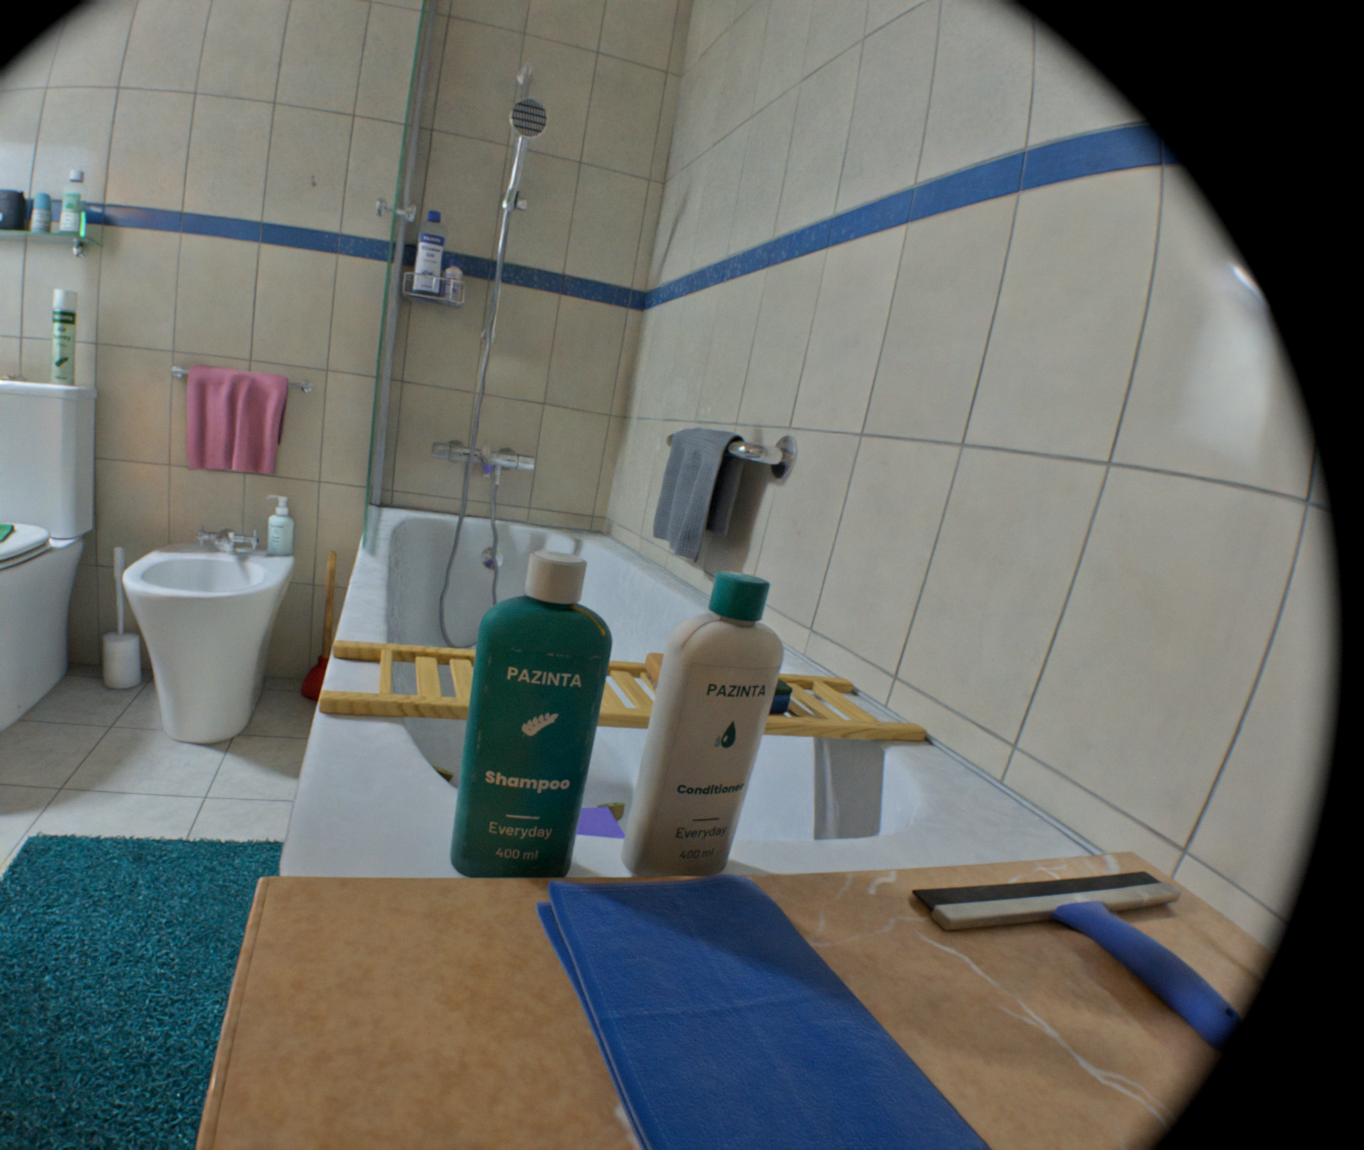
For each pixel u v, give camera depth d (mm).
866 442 968
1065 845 594
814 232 1116
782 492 1175
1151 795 543
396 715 649
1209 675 502
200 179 1601
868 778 786
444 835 481
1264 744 449
